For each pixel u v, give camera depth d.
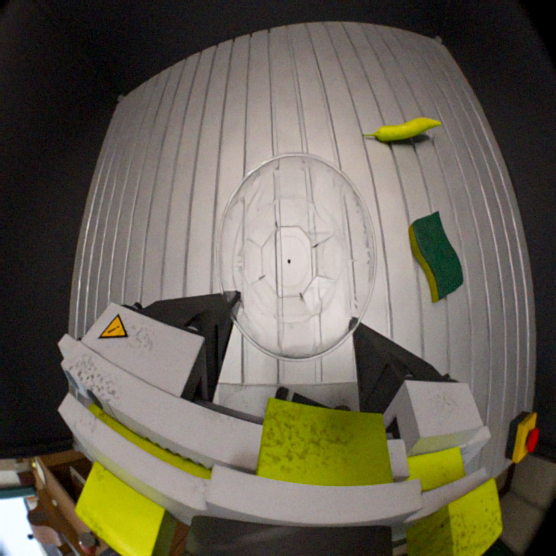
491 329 0.233
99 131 0.556
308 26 0.456
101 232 0.478
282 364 0.331
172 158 0.451
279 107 0.408
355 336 0.121
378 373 0.085
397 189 0.323
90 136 0.518
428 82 0.341
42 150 0.331
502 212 0.251
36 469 0.674
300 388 0.293
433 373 0.073
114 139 0.556
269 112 0.411
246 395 0.308
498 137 0.258
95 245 0.476
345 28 0.428
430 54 0.354
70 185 0.463
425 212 0.304
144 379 0.052
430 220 0.276
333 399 0.279
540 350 0.153
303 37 0.447
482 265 0.260
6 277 0.245
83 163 0.506
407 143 0.331
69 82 0.367
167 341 0.064
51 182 0.386
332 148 0.364
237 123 0.424
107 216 0.482
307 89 0.403
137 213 0.448
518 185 0.221
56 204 0.415
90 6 0.246
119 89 0.577
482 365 0.229
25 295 0.310
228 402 0.312
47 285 0.390
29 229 0.322
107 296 0.430
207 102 0.464
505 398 0.192
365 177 0.340
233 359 0.338
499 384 0.206
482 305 0.247
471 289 0.259
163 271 0.410
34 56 0.182
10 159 0.218
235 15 0.442
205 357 0.072
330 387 0.283
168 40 0.475
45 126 0.322
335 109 0.378
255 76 0.446
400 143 0.335
